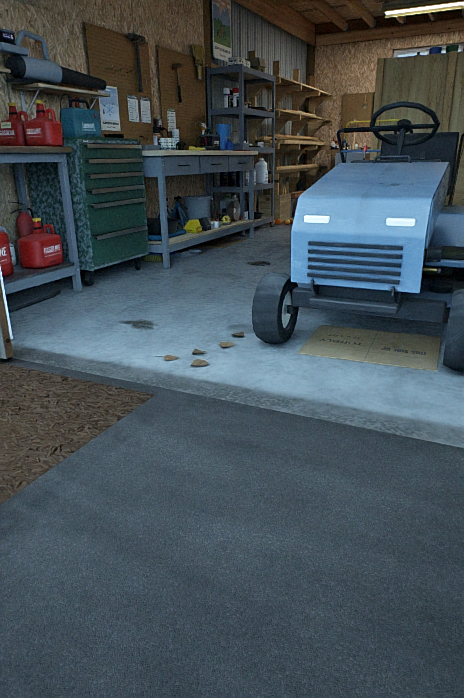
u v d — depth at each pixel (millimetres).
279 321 2265
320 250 1912
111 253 3622
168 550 1155
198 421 1718
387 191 1898
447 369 2095
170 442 1594
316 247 1923
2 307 2165
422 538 1177
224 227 4894
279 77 6055
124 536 1200
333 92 8258
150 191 4744
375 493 1336
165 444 1583
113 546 1170
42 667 893
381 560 1115
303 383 1990
